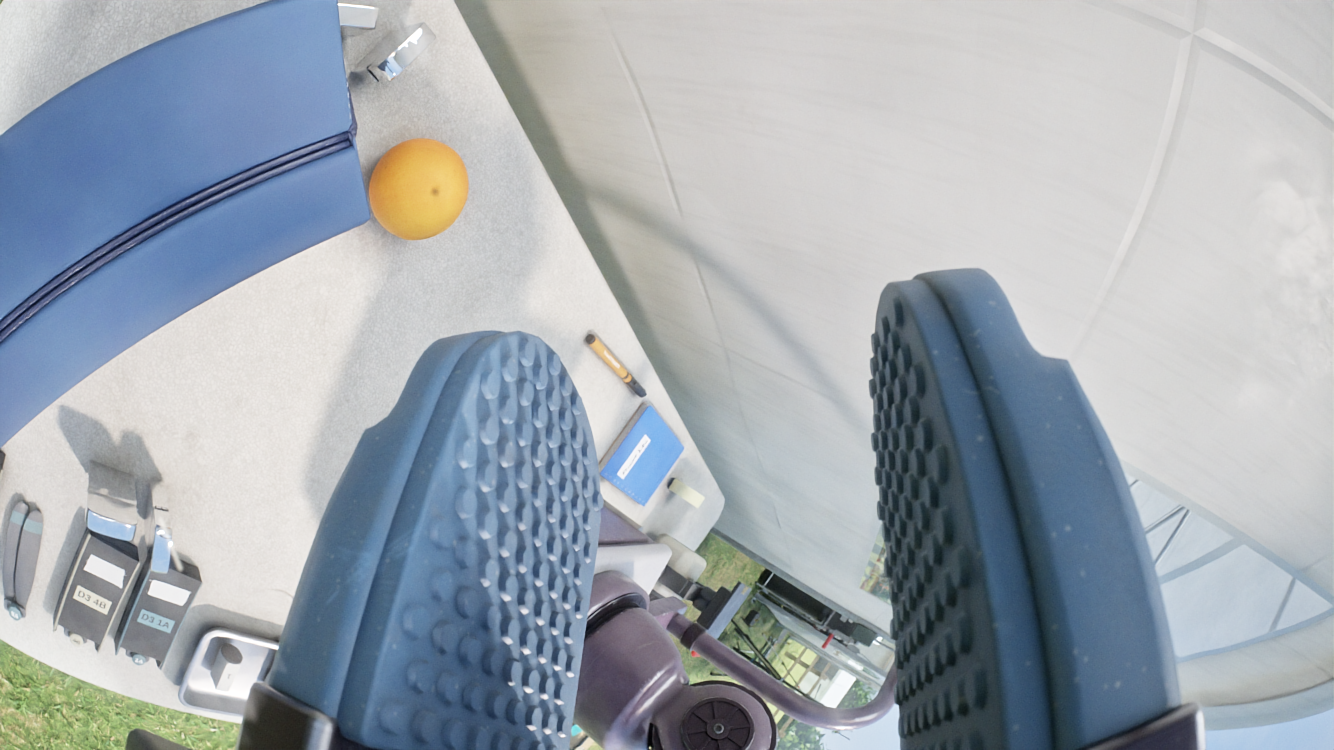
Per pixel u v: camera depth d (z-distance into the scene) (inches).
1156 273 10.23
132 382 8.09
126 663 8.46
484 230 15.30
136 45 5.30
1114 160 9.10
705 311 32.11
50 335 3.29
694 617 152.86
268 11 4.28
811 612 182.96
